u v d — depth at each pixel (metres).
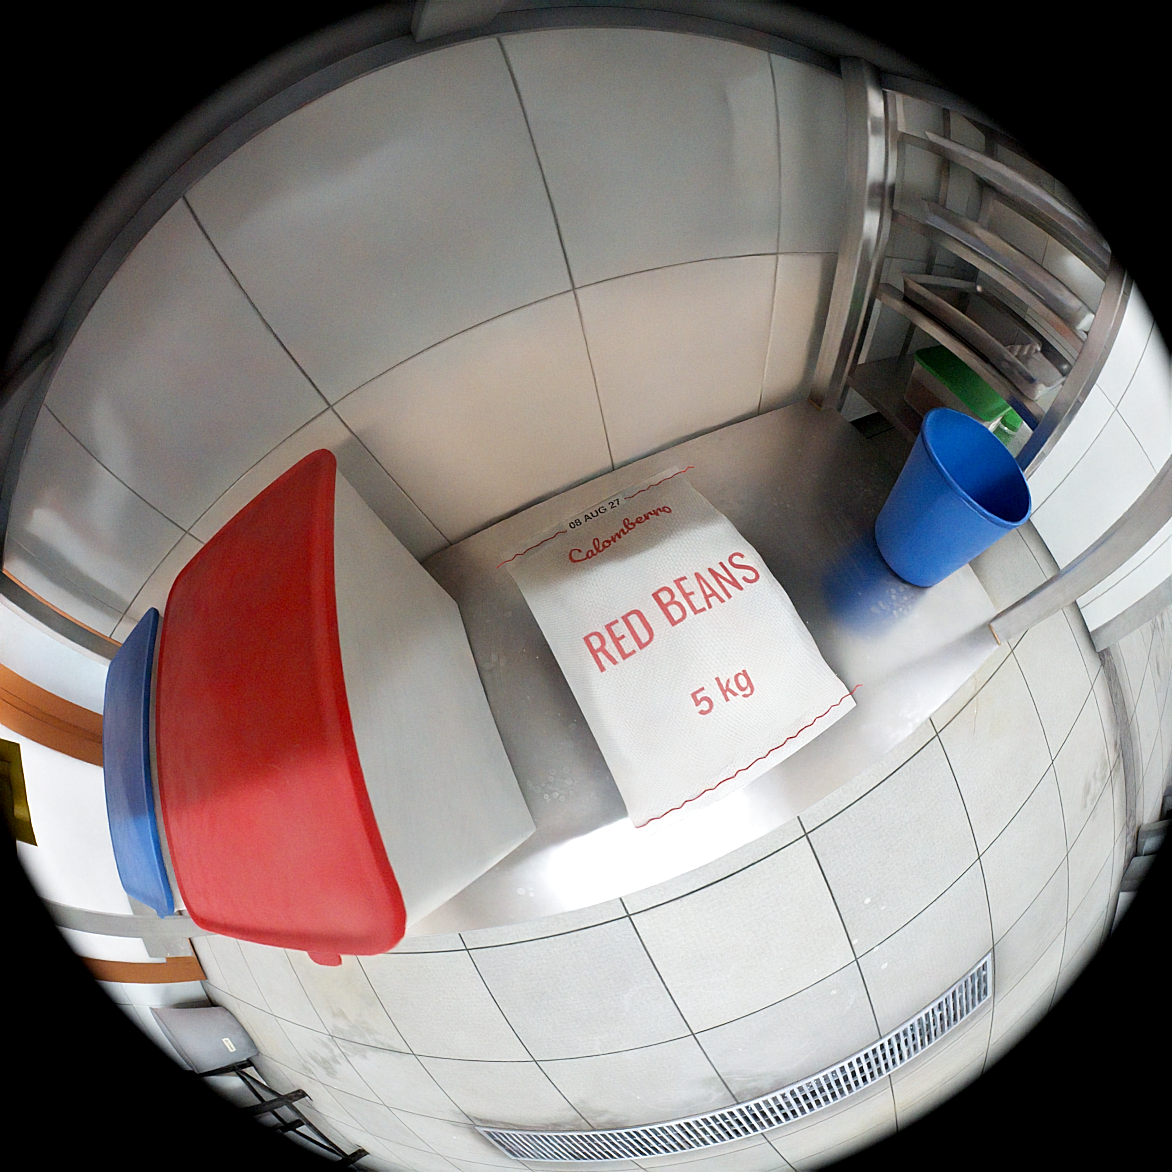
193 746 0.176
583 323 0.387
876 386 0.536
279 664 0.187
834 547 0.461
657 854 0.355
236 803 0.152
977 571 0.540
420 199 0.198
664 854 0.353
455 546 0.576
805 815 0.466
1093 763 0.245
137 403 0.177
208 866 0.133
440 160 0.169
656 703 0.340
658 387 0.511
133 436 0.197
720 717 0.327
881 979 0.274
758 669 0.338
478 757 0.339
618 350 0.435
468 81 0.096
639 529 0.406
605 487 0.568
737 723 0.334
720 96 0.134
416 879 0.153
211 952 0.391
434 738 0.271
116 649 0.328
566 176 0.221
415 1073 0.278
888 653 0.389
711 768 0.349
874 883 0.379
